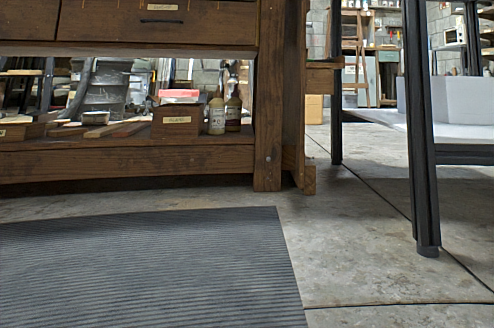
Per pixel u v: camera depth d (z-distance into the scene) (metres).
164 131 1.296
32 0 1.293
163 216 1.053
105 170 1.242
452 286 0.735
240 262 0.792
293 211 1.101
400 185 1.404
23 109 4.304
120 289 0.705
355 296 0.687
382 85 6.266
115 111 3.350
